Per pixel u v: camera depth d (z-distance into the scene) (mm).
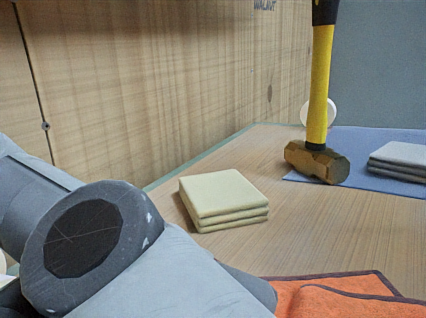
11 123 285
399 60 1005
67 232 52
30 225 58
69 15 320
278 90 859
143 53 410
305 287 208
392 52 1006
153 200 358
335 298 203
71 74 327
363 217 304
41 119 306
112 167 387
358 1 1008
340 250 261
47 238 52
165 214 328
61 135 325
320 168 367
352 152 462
